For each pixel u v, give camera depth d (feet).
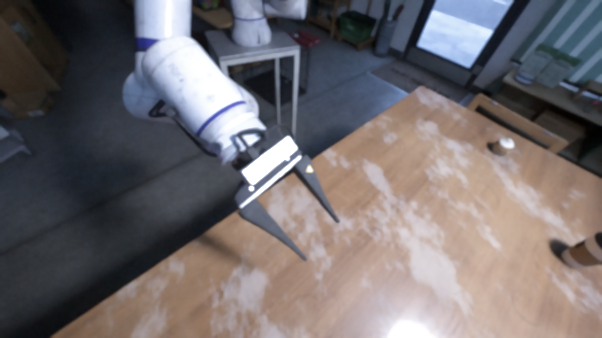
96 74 7.961
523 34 7.228
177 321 1.359
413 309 1.498
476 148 2.577
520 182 2.297
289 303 1.468
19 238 4.287
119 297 1.411
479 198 2.127
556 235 1.934
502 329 1.458
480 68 8.524
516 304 1.560
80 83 7.560
